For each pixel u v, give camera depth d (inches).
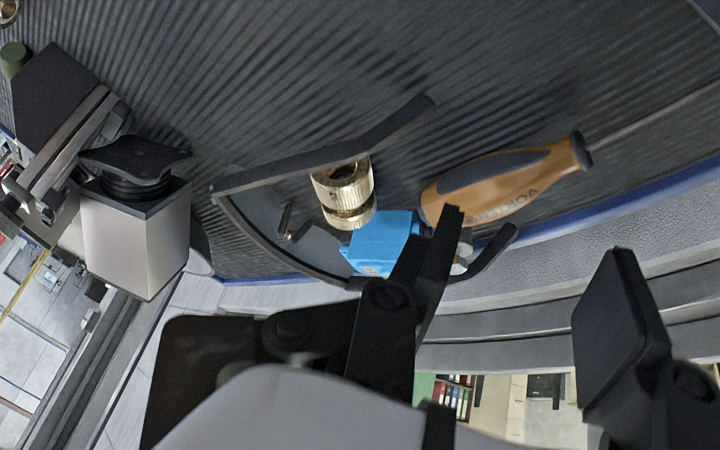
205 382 2.08
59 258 445.82
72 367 52.56
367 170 7.00
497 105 5.78
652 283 6.69
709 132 4.13
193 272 14.75
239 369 2.34
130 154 9.48
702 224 5.80
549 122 5.56
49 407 46.37
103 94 9.70
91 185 9.12
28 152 7.88
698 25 3.34
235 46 7.03
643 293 2.11
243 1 6.25
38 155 7.90
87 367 51.23
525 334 9.25
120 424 24.04
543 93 5.25
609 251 2.86
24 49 9.96
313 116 7.61
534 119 5.65
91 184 9.17
